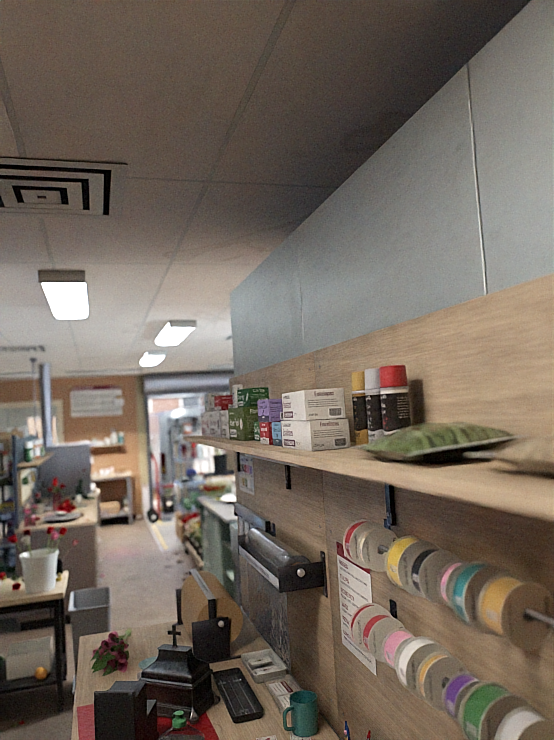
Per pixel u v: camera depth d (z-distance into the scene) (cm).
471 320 105.3
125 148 192.4
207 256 329.7
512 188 99.1
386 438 95.8
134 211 251.1
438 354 115.8
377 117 182.3
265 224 279.8
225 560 582.5
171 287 402.6
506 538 98.6
